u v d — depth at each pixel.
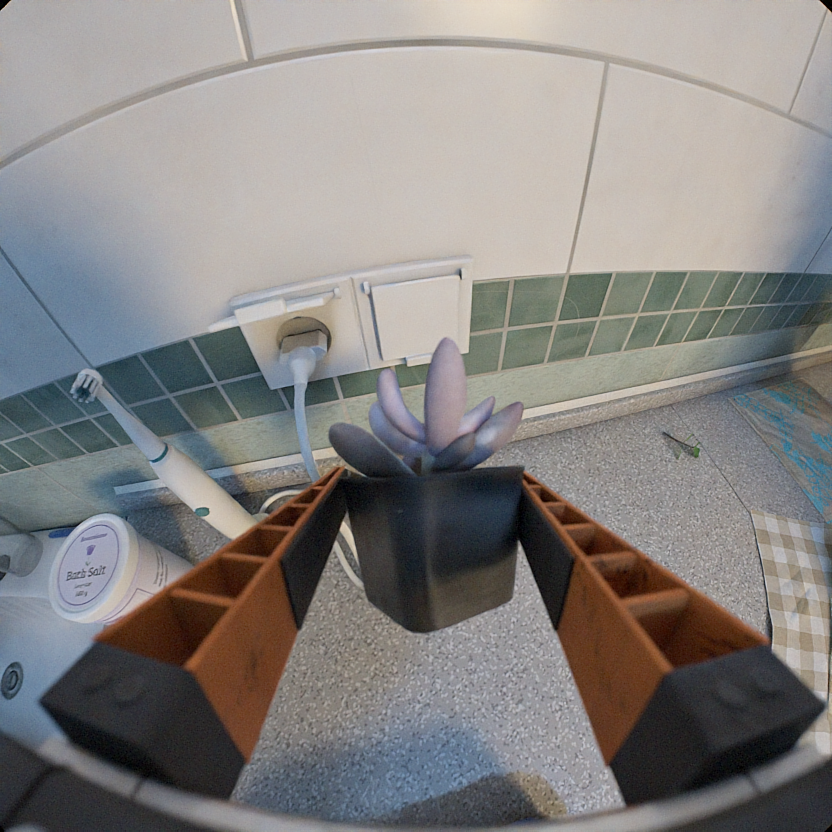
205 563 0.062
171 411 0.263
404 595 0.088
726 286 0.274
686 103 0.143
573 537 0.079
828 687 0.159
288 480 0.349
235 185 0.152
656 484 0.327
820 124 0.142
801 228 0.223
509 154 0.167
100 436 0.262
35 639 0.355
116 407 0.146
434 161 0.166
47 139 0.099
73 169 0.115
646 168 0.178
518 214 0.199
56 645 0.356
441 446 0.113
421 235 0.201
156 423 0.269
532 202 0.193
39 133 0.095
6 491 0.285
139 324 0.197
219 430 0.295
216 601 0.051
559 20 0.110
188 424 0.280
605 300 0.268
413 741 0.199
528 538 0.099
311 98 0.128
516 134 0.158
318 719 0.211
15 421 0.219
